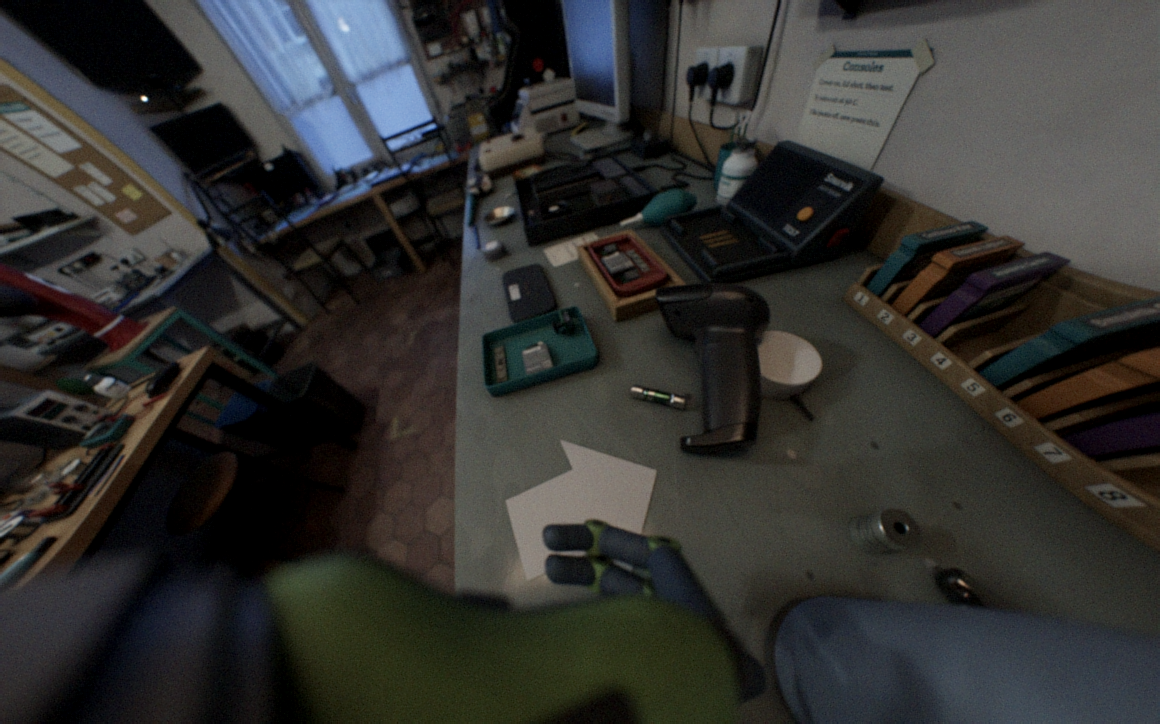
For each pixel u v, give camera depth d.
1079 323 0.150
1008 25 0.191
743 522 0.203
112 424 0.651
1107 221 0.179
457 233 2.829
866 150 0.319
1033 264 0.183
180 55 1.385
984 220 0.238
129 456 0.599
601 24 0.577
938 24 0.221
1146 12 0.158
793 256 0.328
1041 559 0.148
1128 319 0.145
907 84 0.255
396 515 1.209
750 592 0.178
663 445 0.249
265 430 1.328
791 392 0.238
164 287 1.427
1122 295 0.169
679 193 0.418
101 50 1.202
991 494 0.173
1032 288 0.203
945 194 0.261
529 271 0.446
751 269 0.338
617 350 0.324
